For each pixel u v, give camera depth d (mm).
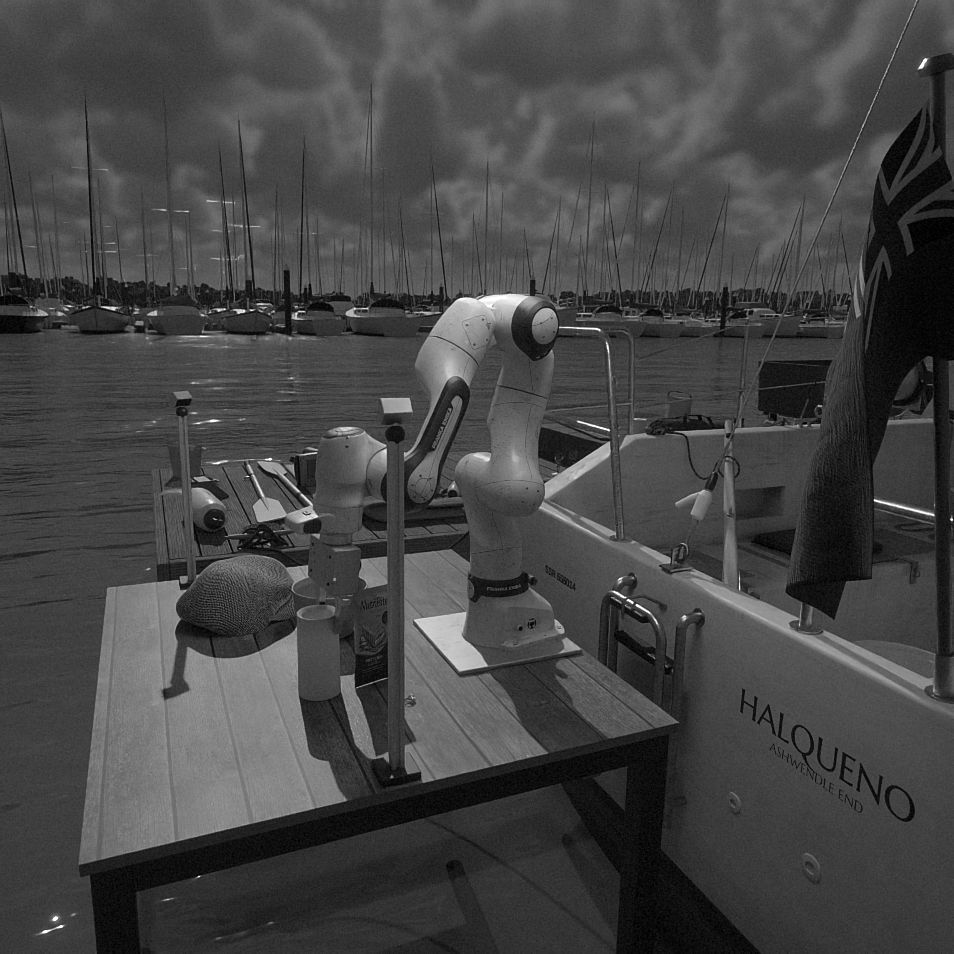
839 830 1457
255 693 1401
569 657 1571
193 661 1524
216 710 1339
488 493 1516
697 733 1830
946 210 1026
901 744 1321
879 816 1372
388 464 1069
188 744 1233
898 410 5680
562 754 1237
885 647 2267
